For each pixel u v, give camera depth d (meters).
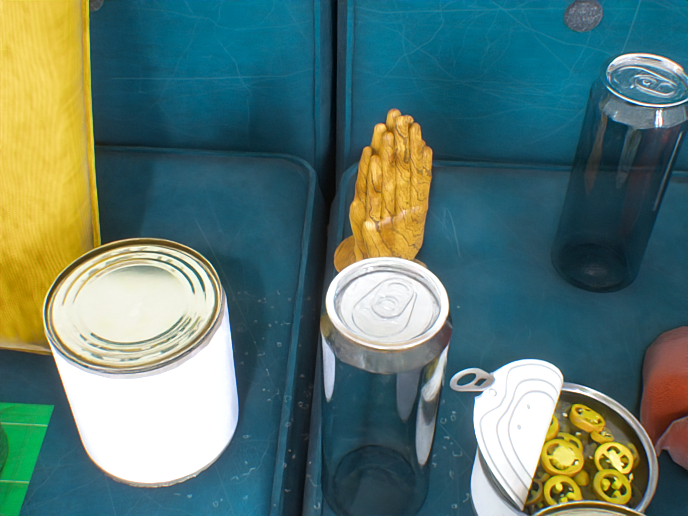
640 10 0.717
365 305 0.460
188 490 0.577
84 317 0.520
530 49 0.746
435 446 0.602
